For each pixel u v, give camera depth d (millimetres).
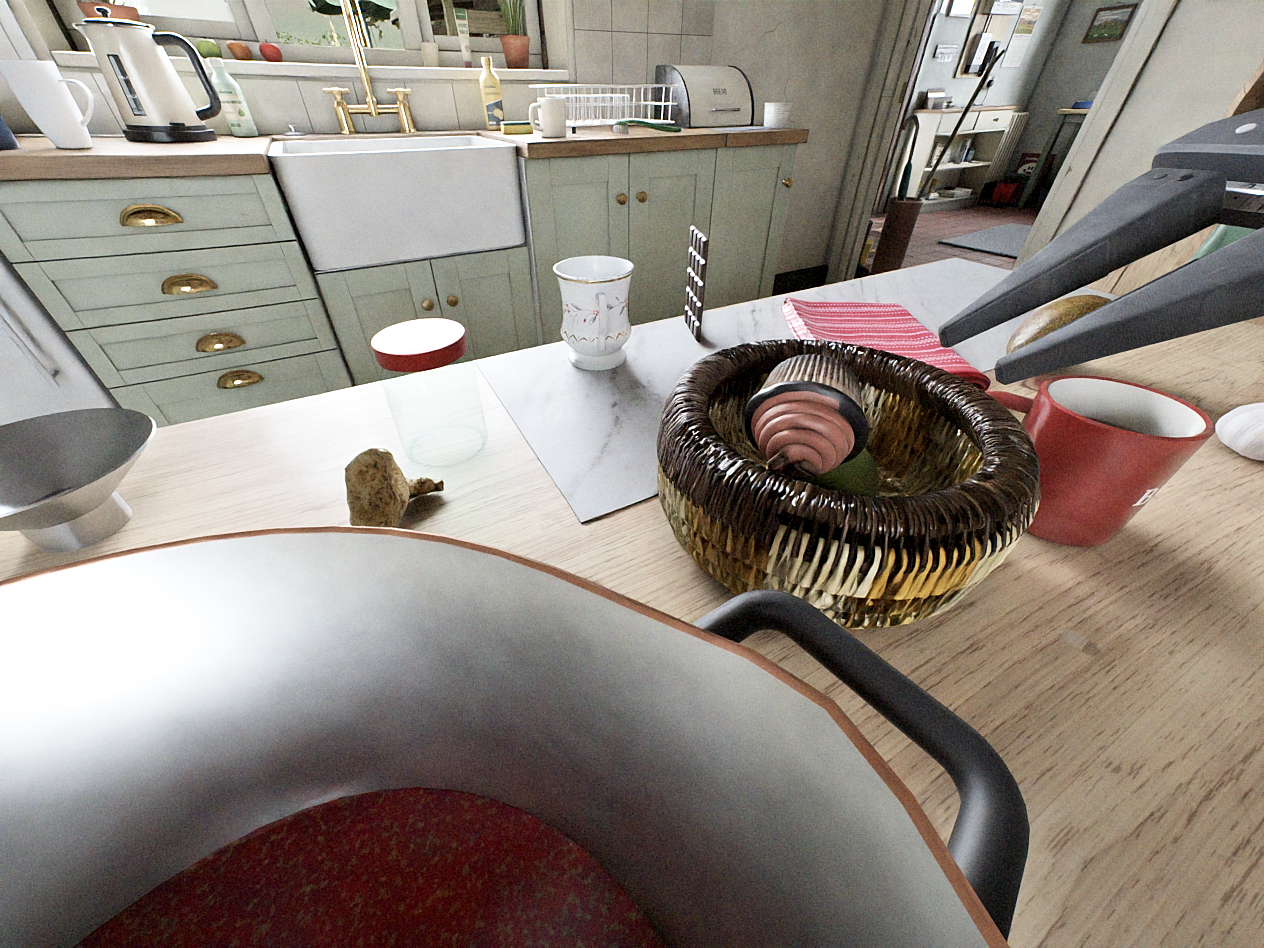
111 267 1083
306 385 1396
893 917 89
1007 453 260
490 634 151
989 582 311
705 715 123
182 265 1134
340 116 1508
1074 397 345
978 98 4863
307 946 165
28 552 335
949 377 329
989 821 94
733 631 129
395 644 162
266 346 1298
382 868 180
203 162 1039
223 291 1198
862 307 660
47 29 1292
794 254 2787
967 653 272
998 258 3646
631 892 173
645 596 304
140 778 162
